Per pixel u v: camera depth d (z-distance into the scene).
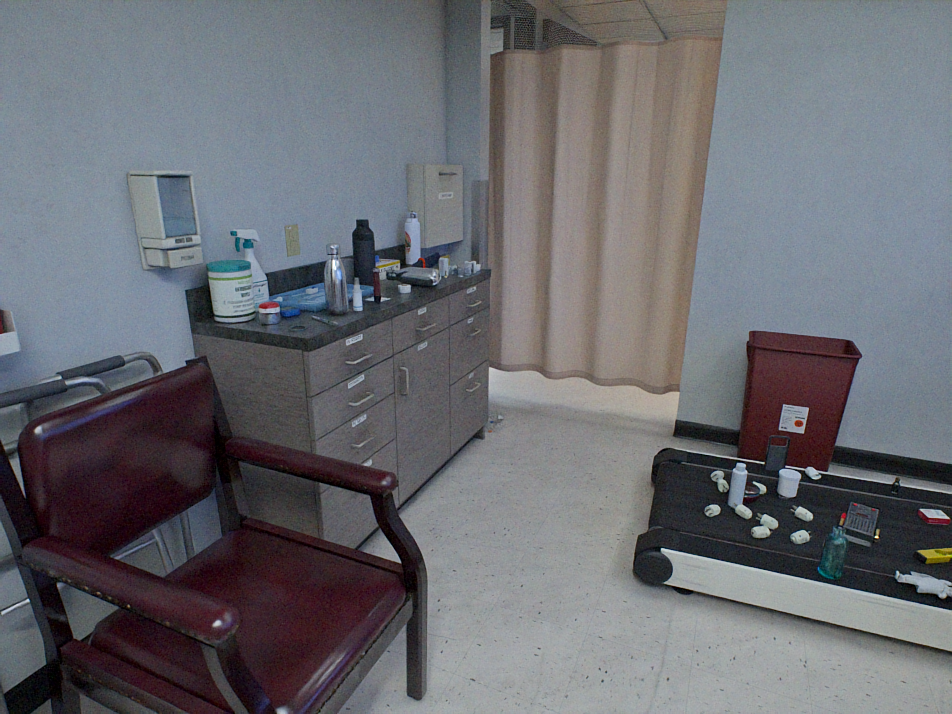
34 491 1.172
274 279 2.116
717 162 2.697
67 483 1.211
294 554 1.491
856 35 2.367
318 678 1.150
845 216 2.555
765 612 1.894
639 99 6.917
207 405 1.516
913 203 2.445
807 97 2.490
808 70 2.463
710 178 2.728
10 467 1.155
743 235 2.738
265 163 2.029
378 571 1.452
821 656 1.723
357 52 2.405
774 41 2.482
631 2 4.374
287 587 1.341
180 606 0.987
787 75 2.497
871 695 1.596
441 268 2.636
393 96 2.682
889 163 2.440
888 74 2.360
